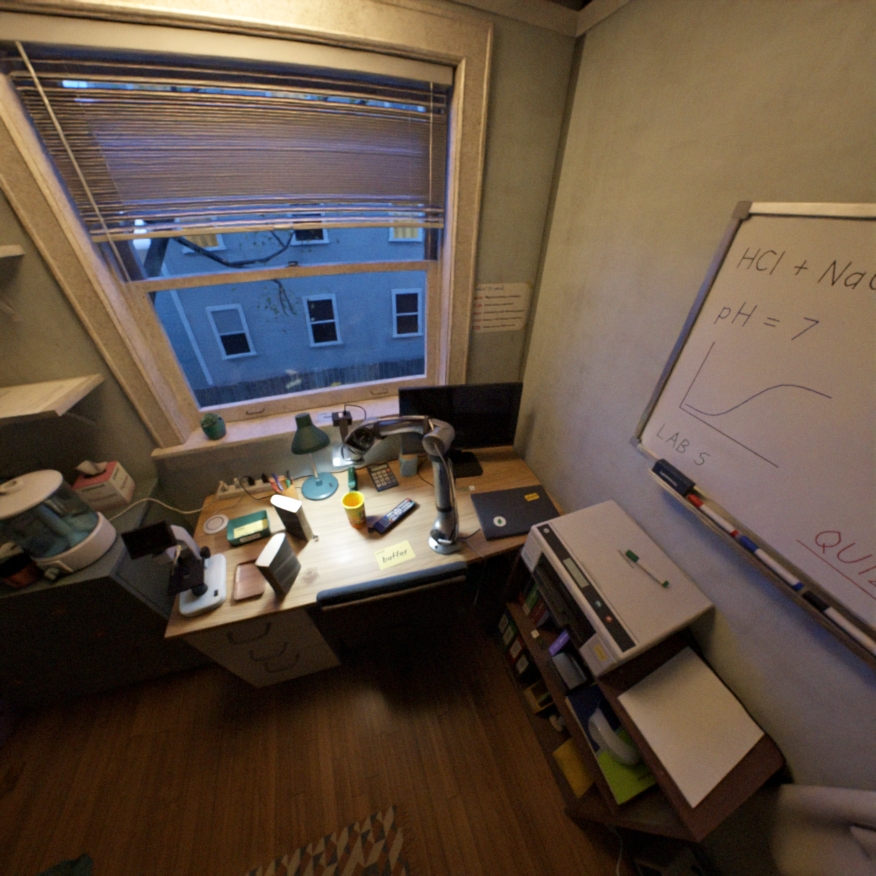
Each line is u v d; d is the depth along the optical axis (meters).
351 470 1.297
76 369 0.816
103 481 0.903
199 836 0.883
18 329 0.711
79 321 0.754
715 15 0.464
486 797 1.007
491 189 0.911
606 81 0.684
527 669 1.151
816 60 0.376
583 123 0.778
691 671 0.695
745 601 0.628
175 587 0.780
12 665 0.871
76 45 0.495
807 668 0.526
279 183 0.759
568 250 0.956
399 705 1.243
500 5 0.640
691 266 0.620
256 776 1.021
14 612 0.748
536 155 0.885
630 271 0.766
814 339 0.452
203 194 0.717
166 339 0.949
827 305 0.429
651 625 0.653
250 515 1.095
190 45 0.546
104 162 0.616
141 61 0.601
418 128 0.782
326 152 0.756
